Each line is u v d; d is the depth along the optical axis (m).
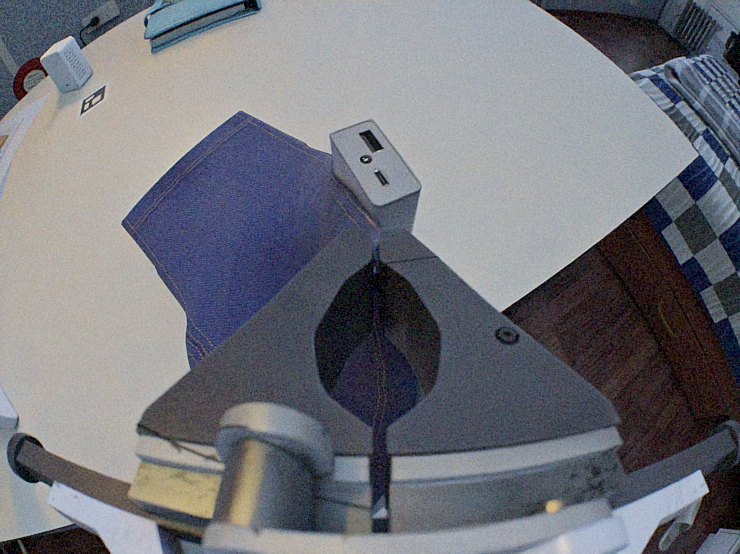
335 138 0.140
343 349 0.096
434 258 0.097
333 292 0.085
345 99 0.296
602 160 0.277
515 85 0.309
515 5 0.390
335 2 0.374
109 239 0.251
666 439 0.823
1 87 0.560
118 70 0.349
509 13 0.376
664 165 0.282
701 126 0.567
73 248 0.249
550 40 0.353
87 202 0.266
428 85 0.303
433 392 0.059
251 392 0.059
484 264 0.239
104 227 0.255
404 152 0.273
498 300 0.231
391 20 0.352
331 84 0.304
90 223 0.257
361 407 0.180
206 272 0.232
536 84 0.312
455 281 0.087
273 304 0.081
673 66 0.574
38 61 0.516
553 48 0.345
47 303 0.231
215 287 0.227
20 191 0.282
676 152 0.292
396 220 0.144
